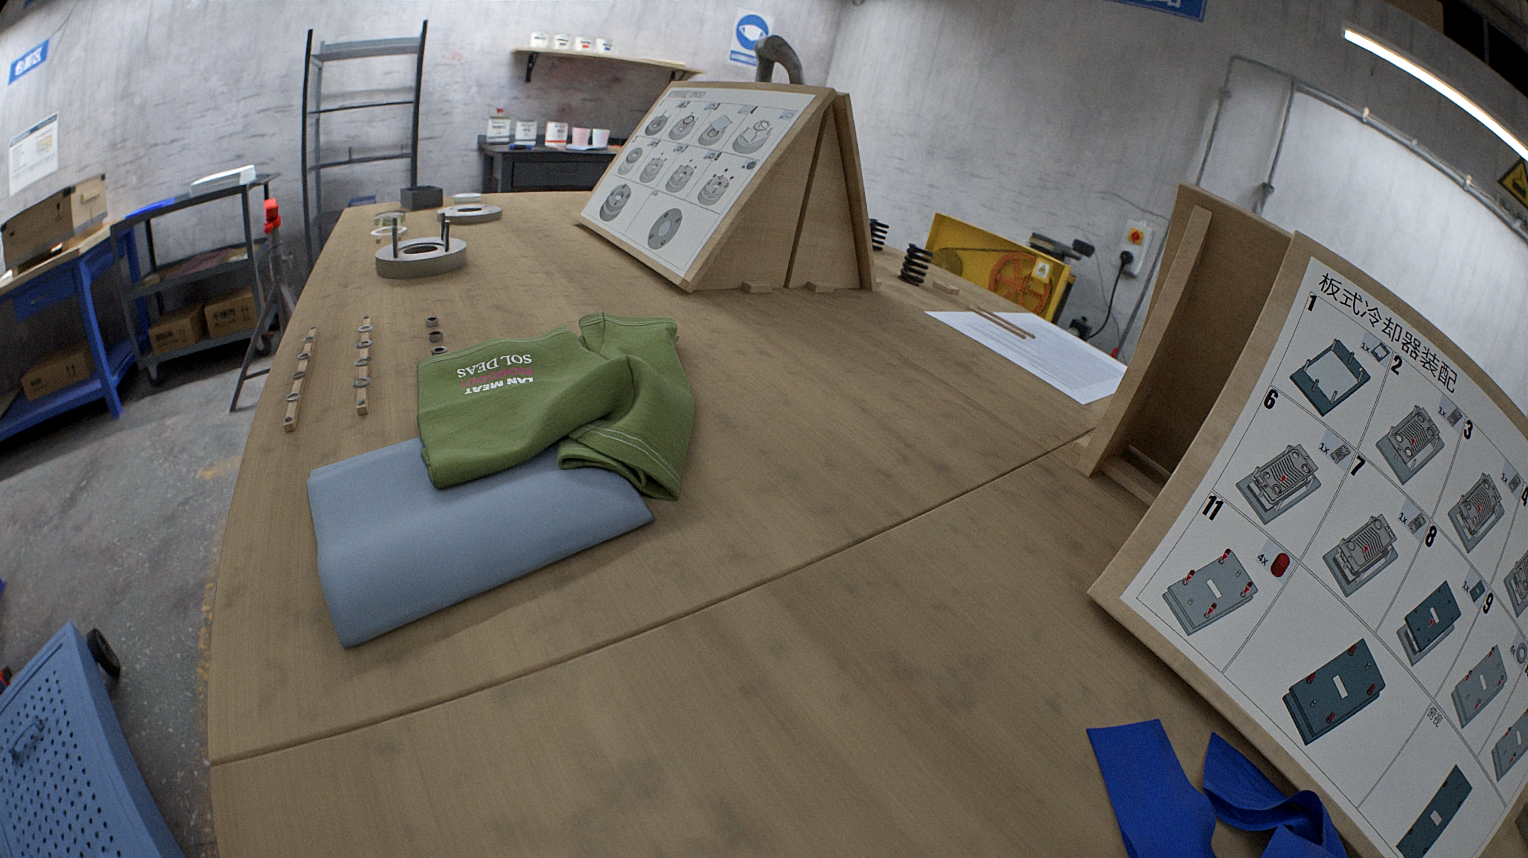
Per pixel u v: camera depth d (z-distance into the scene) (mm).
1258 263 292
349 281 517
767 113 619
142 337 1356
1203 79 1384
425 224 782
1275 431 240
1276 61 1062
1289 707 198
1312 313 227
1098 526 389
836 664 241
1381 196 911
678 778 180
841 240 748
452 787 152
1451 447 143
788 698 221
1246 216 278
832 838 170
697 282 627
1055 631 282
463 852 134
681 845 158
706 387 441
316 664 169
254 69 1175
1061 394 639
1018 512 380
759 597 267
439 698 180
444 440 294
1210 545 258
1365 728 155
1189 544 267
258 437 267
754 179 597
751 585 273
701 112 722
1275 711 204
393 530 224
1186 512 272
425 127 1956
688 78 2608
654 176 749
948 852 168
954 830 177
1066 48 1837
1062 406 601
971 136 2446
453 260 578
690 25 2386
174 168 1135
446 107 1959
